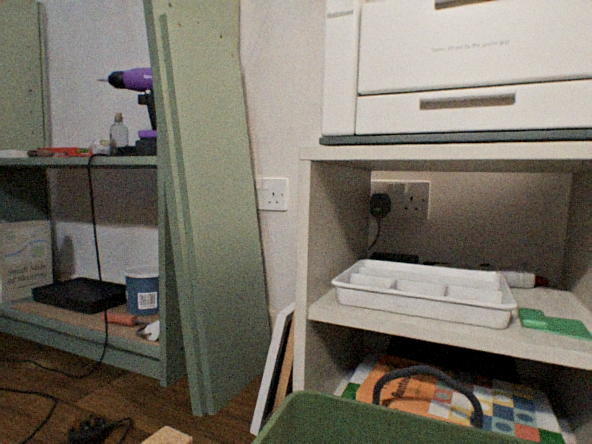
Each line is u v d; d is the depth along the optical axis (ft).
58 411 2.425
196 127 2.476
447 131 1.486
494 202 2.637
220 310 2.555
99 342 3.000
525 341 1.462
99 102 4.127
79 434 2.086
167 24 2.300
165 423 2.330
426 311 1.678
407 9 1.507
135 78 2.812
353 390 2.023
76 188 4.399
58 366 3.004
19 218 4.188
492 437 1.431
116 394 2.632
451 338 1.555
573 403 1.997
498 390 1.942
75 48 4.208
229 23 3.140
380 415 1.583
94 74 4.122
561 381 2.240
